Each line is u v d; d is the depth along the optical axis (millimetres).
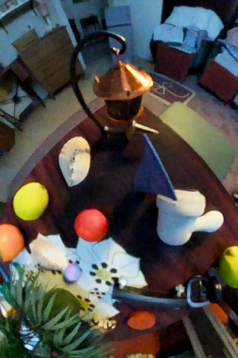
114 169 194
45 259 146
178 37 536
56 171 210
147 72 1044
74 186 197
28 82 869
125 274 150
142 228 167
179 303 94
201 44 479
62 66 819
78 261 165
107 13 435
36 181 214
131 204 178
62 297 122
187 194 109
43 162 221
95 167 200
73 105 1057
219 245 136
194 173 174
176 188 128
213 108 828
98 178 194
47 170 215
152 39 639
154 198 175
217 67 529
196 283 124
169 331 226
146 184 106
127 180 187
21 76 584
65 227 182
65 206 191
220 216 126
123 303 133
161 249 154
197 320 153
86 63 1348
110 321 111
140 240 163
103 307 132
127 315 122
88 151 203
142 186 119
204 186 166
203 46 459
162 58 808
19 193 136
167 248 153
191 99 872
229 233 137
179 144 189
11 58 457
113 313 126
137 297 110
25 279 159
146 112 213
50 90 988
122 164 194
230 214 145
